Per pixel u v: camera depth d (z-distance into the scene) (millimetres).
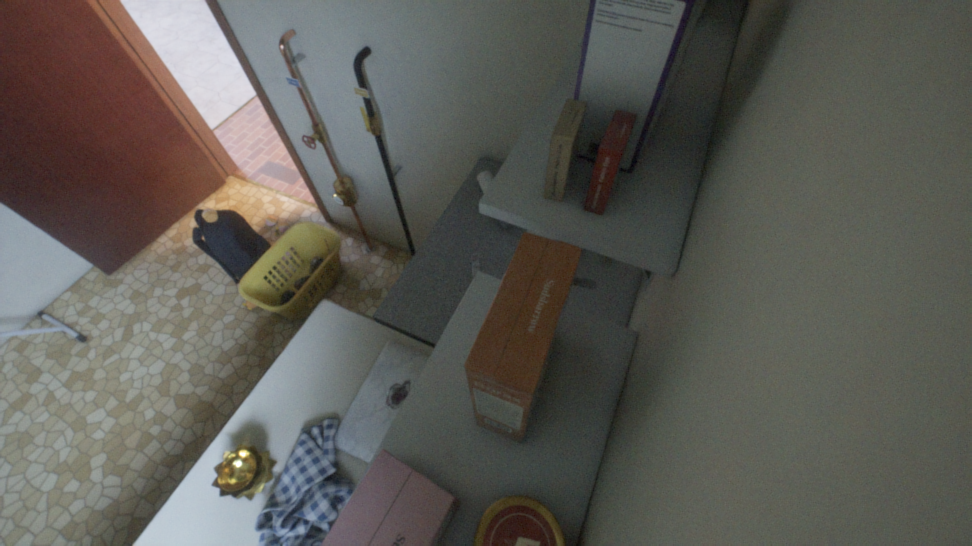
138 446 1866
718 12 771
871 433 107
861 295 132
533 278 380
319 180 2226
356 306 2227
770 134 301
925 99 137
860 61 197
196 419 1923
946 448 86
